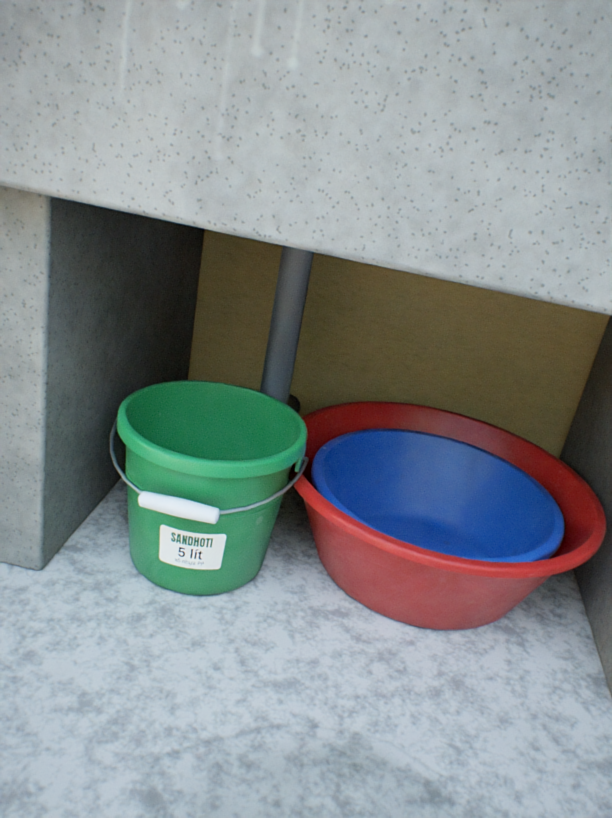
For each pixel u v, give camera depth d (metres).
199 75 0.534
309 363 1.201
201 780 0.601
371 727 0.684
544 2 0.485
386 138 0.532
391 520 1.015
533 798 0.644
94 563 0.828
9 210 0.638
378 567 0.770
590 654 0.840
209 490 0.729
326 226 0.563
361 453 0.997
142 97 0.546
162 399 0.857
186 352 1.184
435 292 1.124
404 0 0.496
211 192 0.566
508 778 0.659
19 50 0.546
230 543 0.775
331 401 1.222
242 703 0.683
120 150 0.564
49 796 0.565
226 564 0.790
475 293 1.116
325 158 0.544
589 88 0.500
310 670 0.737
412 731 0.689
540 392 1.162
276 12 0.510
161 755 0.616
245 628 0.776
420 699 0.728
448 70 0.509
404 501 1.033
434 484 1.032
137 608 0.774
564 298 0.559
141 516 0.776
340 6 0.503
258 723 0.665
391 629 0.817
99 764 0.598
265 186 0.558
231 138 0.548
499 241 0.549
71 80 0.549
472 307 1.125
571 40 0.491
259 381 1.227
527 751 0.692
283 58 0.521
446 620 0.806
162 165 0.564
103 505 0.936
